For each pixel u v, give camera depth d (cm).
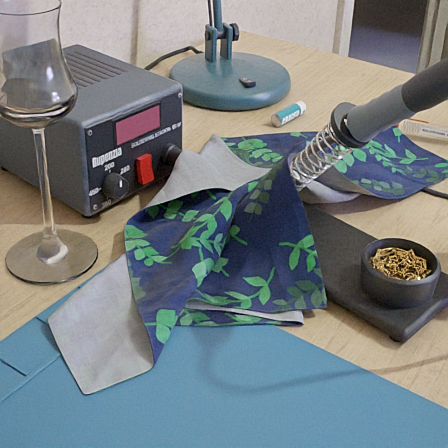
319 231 58.5
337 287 52.4
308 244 53.9
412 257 53.4
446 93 43.6
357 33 355.4
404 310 50.4
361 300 51.2
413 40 348.8
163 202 59.1
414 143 75.1
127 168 61.7
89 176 58.6
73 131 57.0
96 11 85.0
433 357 48.6
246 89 81.7
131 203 64.1
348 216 63.3
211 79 83.3
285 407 44.0
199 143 74.5
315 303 51.5
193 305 51.6
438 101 44.5
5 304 51.9
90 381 45.2
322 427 42.8
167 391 44.8
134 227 59.4
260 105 81.7
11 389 44.4
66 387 44.9
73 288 53.7
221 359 47.4
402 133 75.7
